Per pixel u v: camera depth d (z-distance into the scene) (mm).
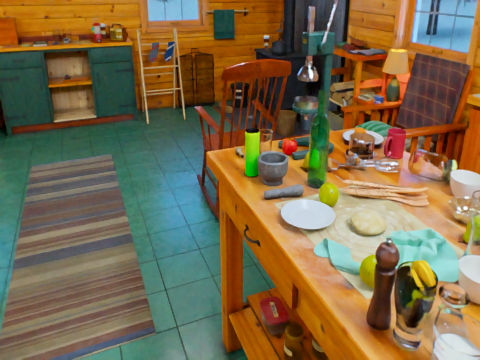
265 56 5282
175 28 5292
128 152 4443
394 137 1751
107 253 2827
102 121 5283
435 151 3355
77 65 5296
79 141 4717
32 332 2200
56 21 5058
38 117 4910
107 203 3441
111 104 5210
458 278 1025
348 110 3562
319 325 1150
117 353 2092
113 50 5021
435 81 3425
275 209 1391
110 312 2336
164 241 2972
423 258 1121
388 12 4161
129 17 5384
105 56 5005
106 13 5258
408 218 1344
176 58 5661
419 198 1435
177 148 4559
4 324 2249
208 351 2109
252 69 2716
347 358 993
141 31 5499
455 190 1469
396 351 869
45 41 4875
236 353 2100
